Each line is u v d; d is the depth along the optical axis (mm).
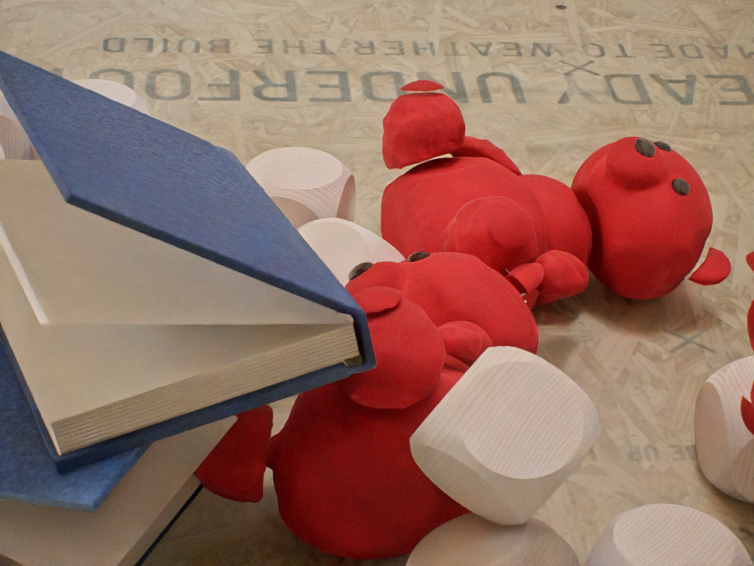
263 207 699
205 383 624
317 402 699
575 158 1029
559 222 856
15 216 671
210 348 635
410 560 668
